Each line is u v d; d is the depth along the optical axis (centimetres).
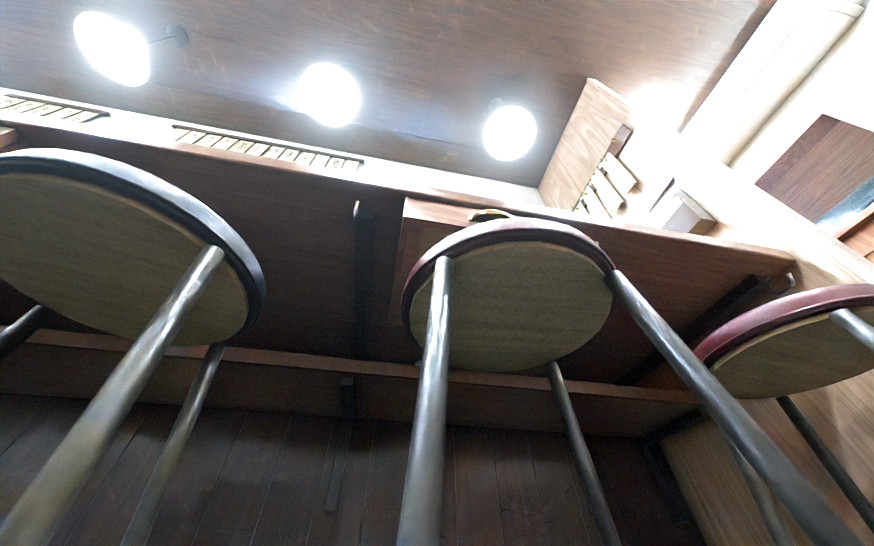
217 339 47.9
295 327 93.9
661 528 88.4
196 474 76.6
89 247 35.2
